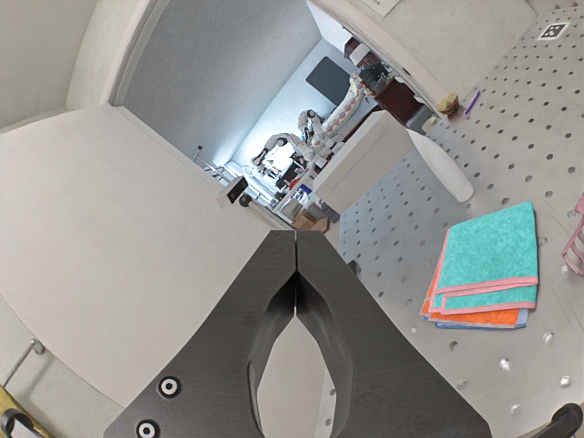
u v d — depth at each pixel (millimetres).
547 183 219
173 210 890
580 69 184
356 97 3901
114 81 950
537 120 274
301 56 5915
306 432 593
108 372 407
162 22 1310
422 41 681
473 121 462
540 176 235
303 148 2594
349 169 1669
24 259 399
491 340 193
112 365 425
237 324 59
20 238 414
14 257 377
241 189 501
